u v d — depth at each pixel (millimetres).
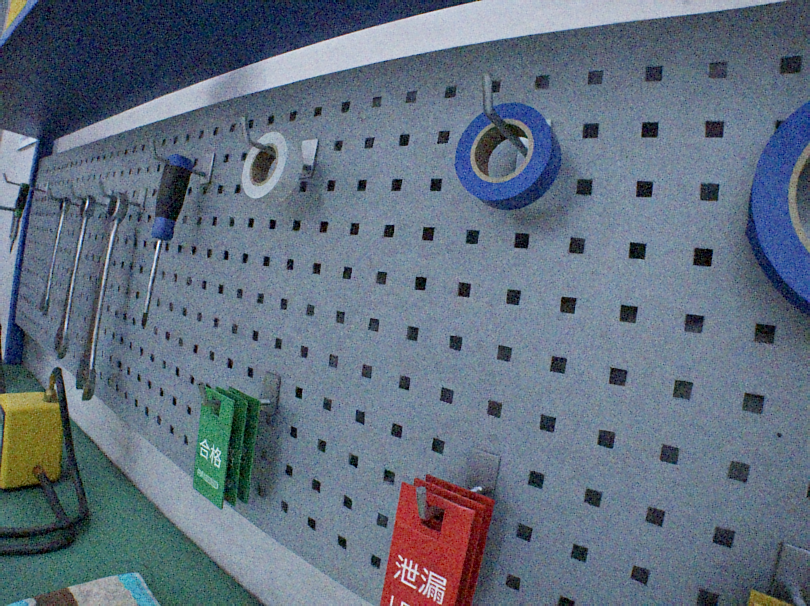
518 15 366
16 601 393
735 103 237
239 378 469
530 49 316
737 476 250
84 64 582
